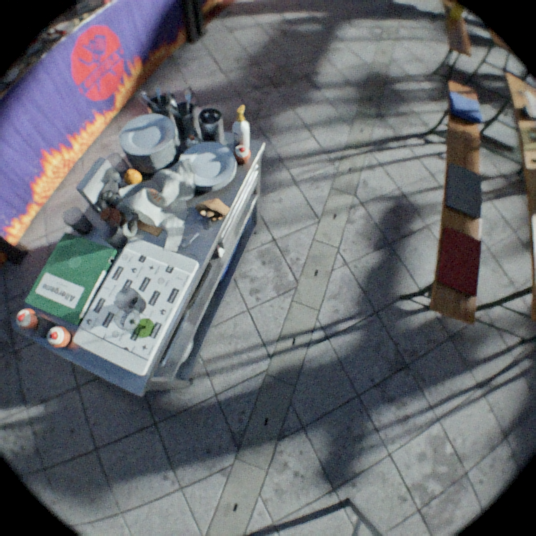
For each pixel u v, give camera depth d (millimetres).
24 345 1735
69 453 1516
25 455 1475
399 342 1869
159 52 2703
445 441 1639
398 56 3141
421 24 3571
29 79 1573
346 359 1816
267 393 1719
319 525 1450
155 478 1506
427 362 1827
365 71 2961
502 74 3270
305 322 1893
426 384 1773
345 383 1759
